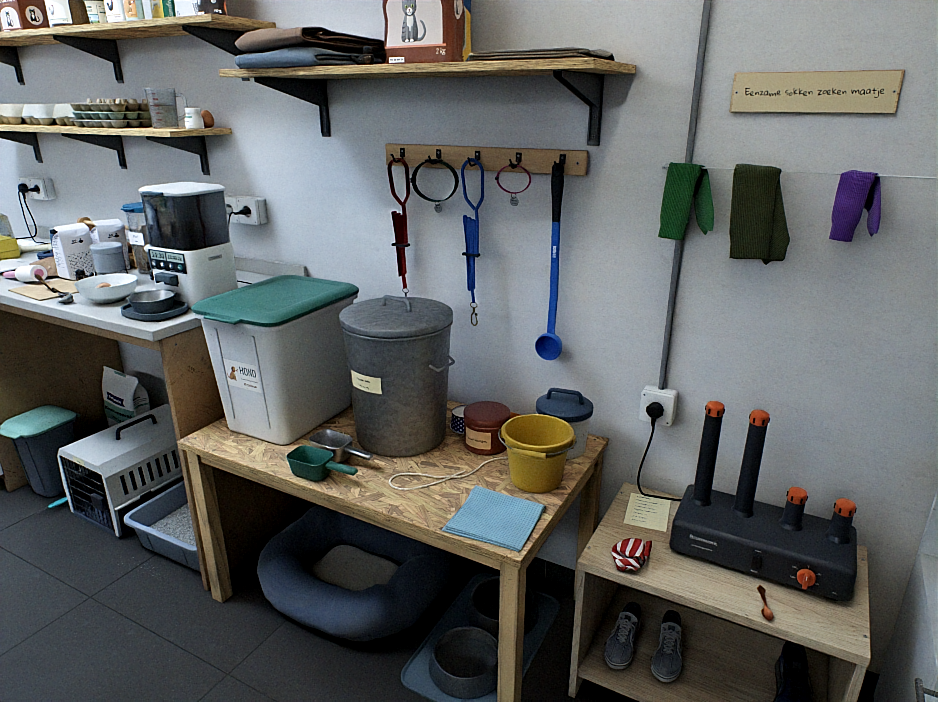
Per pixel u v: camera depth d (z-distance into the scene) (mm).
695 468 1734
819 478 1585
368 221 1995
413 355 1612
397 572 1923
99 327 1815
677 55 1440
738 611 1370
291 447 1777
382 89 1825
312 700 1678
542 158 1643
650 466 1796
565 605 1994
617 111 1539
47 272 2202
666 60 1454
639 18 1453
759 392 1588
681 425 1714
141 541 2234
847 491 1563
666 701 1573
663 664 1628
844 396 1498
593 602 1676
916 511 1502
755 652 1713
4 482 2637
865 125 1316
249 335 1665
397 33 1531
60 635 1882
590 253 1684
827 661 1686
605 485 1886
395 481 1618
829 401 1517
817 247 1427
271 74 1621
